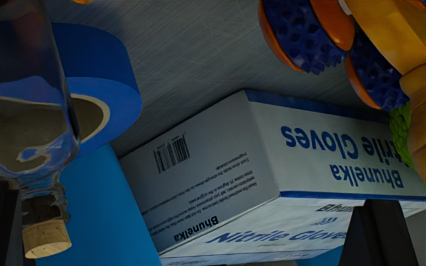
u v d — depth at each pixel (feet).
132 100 1.336
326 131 1.818
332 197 1.727
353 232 0.519
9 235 0.468
